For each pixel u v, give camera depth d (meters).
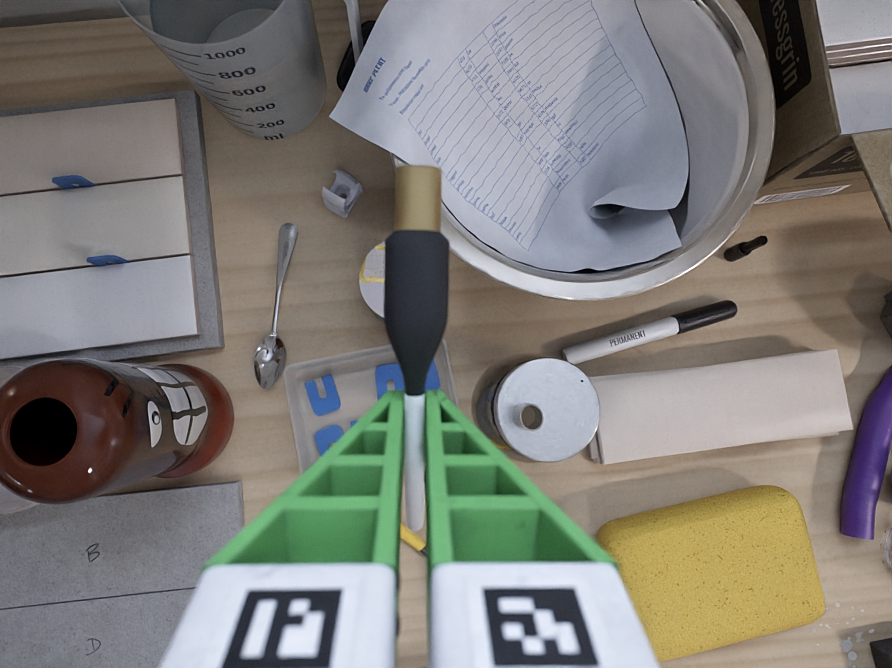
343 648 0.071
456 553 0.102
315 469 0.109
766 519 0.426
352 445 0.120
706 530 0.425
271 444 0.469
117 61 0.497
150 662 0.440
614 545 0.427
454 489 0.114
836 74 0.412
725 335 0.482
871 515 0.449
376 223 0.487
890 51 0.406
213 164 0.490
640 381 0.451
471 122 0.413
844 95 0.410
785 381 0.452
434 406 0.137
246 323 0.478
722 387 0.451
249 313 0.478
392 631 0.077
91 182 0.462
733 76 0.388
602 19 0.425
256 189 0.488
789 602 0.422
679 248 0.370
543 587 0.081
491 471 0.113
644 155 0.470
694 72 0.414
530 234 0.417
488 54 0.415
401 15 0.377
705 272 0.487
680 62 0.420
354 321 0.479
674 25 0.408
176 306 0.456
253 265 0.482
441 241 0.130
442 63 0.393
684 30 0.405
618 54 0.442
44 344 0.452
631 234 0.451
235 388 0.472
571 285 0.363
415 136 0.376
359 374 0.475
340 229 0.486
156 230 0.461
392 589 0.082
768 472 0.472
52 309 0.454
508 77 0.427
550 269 0.397
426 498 0.119
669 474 0.470
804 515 0.469
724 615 0.419
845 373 0.480
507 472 0.110
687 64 0.417
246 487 0.465
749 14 0.427
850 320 0.484
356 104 0.384
